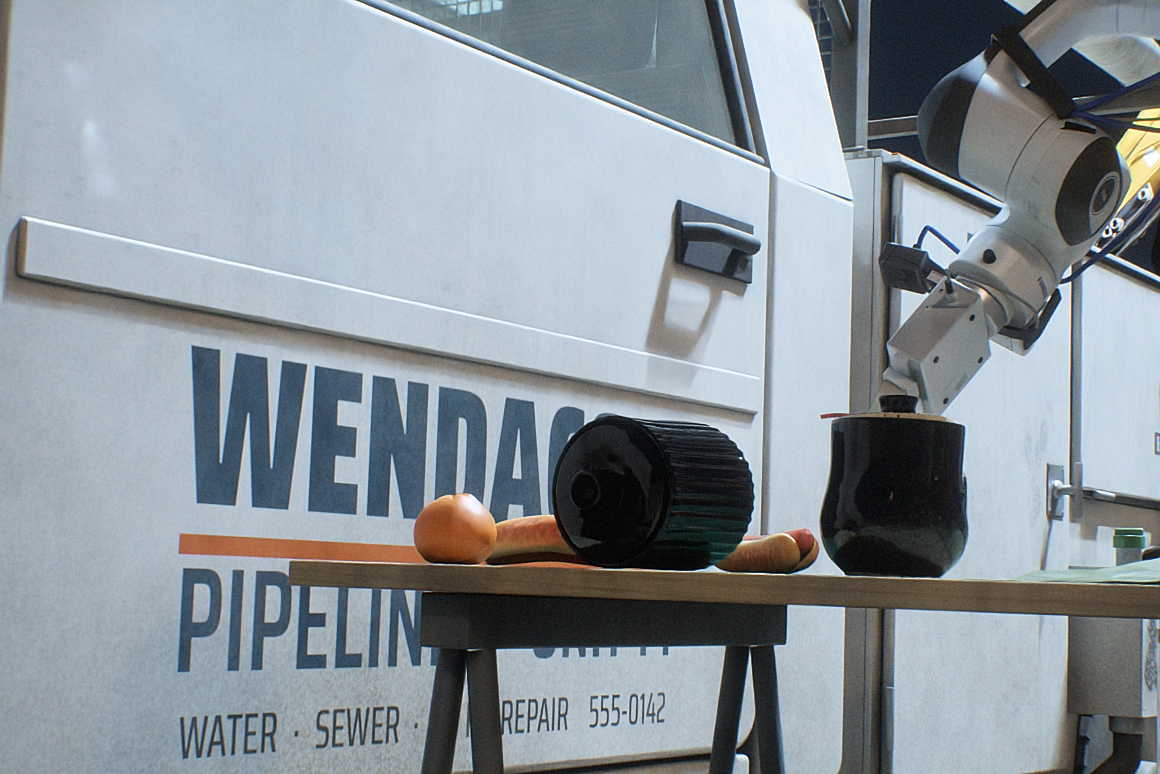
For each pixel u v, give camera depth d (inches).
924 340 67.81
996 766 125.60
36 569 62.93
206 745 69.02
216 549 69.64
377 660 76.83
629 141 93.26
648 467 53.14
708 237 96.34
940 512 50.38
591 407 89.95
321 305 74.30
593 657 89.56
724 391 99.74
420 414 79.46
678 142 97.04
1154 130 67.45
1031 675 131.05
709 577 49.34
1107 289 145.72
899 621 114.03
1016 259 69.01
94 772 64.74
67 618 63.94
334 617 74.83
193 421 68.89
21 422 62.58
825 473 109.44
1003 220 69.97
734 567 67.48
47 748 63.13
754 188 103.42
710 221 98.92
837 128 118.78
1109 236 403.64
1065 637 136.55
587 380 89.36
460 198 82.10
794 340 106.75
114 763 65.47
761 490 104.00
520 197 85.71
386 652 77.34
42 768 62.94
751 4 109.52
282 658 72.37
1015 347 72.12
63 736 63.69
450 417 81.11
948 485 50.78
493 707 54.85
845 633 113.96
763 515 103.85
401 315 78.28
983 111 67.77
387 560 77.50
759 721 68.42
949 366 69.10
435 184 80.71
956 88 68.26
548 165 87.56
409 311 78.70
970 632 122.67
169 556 67.77
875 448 50.67
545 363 86.56
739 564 67.12
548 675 86.55
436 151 80.82
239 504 70.70
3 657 61.76
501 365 83.93
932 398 69.36
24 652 62.45
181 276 68.26
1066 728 136.24
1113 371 146.37
